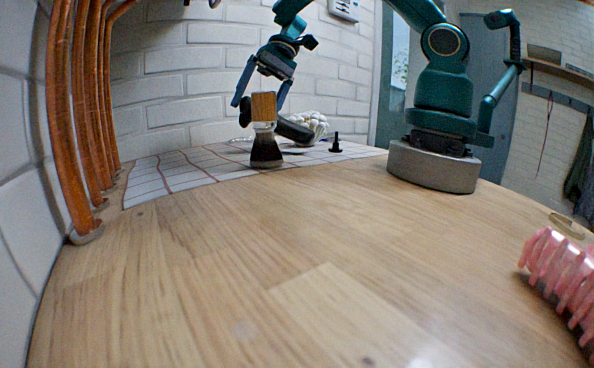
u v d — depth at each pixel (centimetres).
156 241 14.4
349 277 12.0
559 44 62.3
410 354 7.8
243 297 10.5
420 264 13.0
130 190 24.3
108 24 18.9
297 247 14.4
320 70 68.9
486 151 141.9
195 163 35.7
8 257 5.0
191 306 9.7
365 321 9.4
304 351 8.1
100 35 16.5
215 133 58.4
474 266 12.7
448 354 7.5
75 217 12.7
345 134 90.0
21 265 6.2
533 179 139.7
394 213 19.4
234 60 51.1
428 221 18.3
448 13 94.8
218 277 11.7
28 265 7.0
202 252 13.6
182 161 38.0
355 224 17.4
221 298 10.4
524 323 8.1
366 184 26.4
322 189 24.1
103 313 8.3
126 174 33.0
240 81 34.8
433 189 26.6
